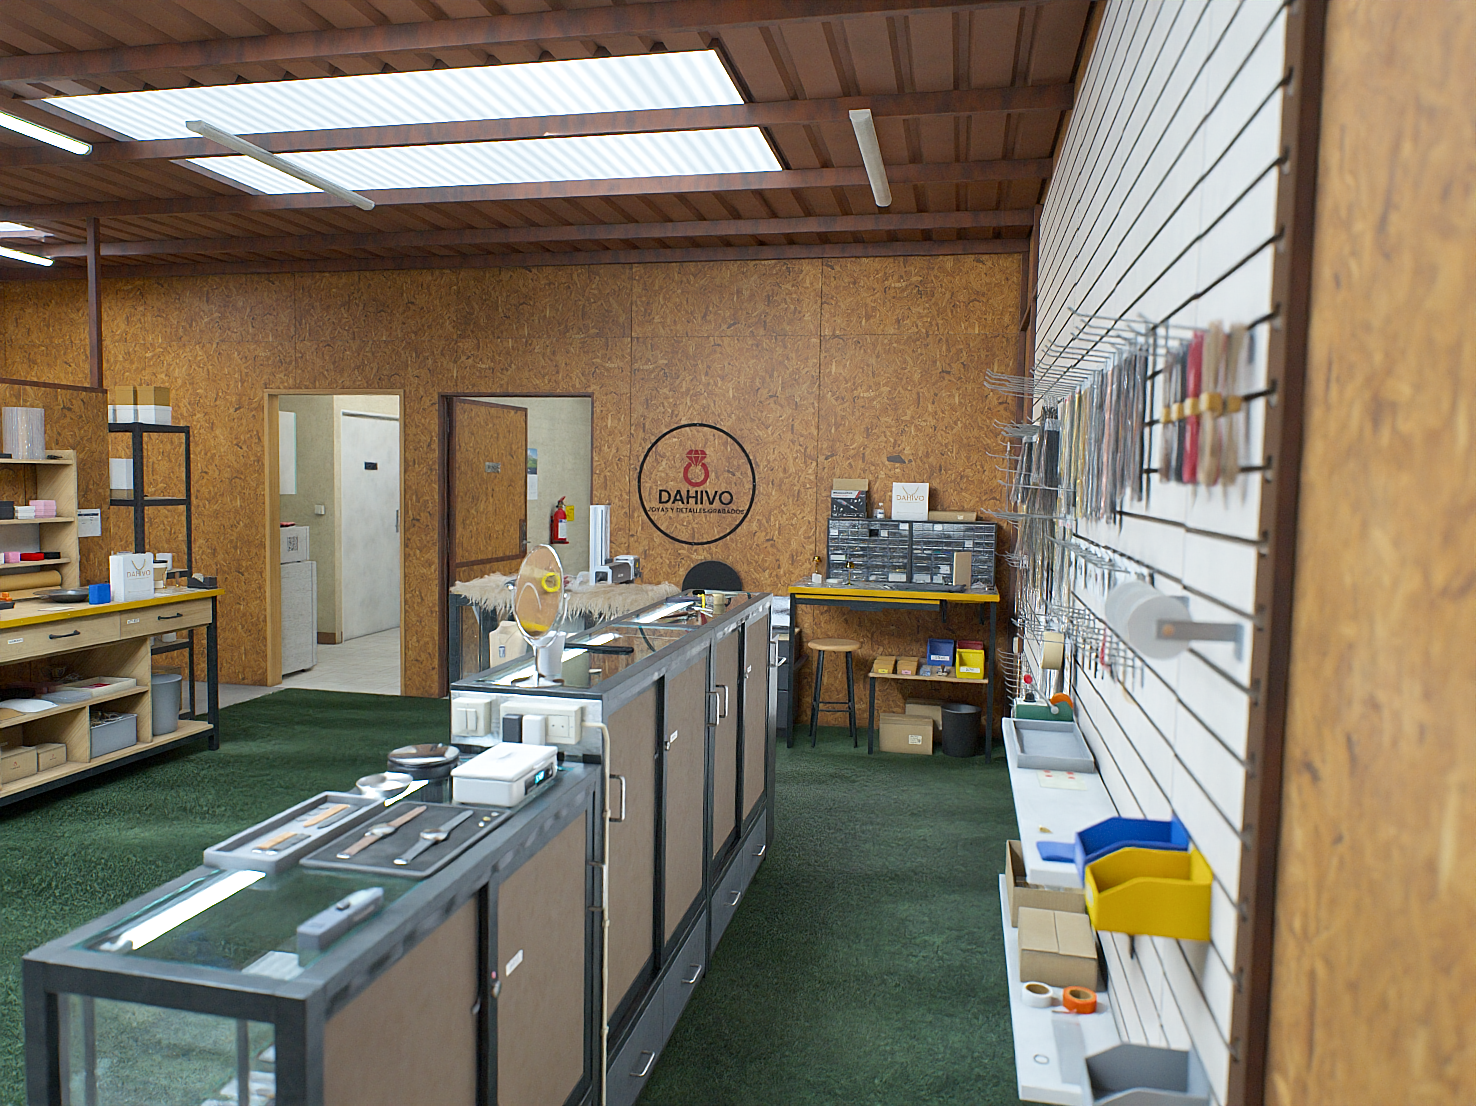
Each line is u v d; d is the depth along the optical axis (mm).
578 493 9506
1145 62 1883
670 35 3308
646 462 6596
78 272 7362
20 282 7547
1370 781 864
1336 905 929
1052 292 3762
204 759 5458
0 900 3634
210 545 7340
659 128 3969
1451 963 715
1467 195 730
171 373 7318
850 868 4094
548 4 3110
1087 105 2820
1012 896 2208
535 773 1946
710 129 3960
